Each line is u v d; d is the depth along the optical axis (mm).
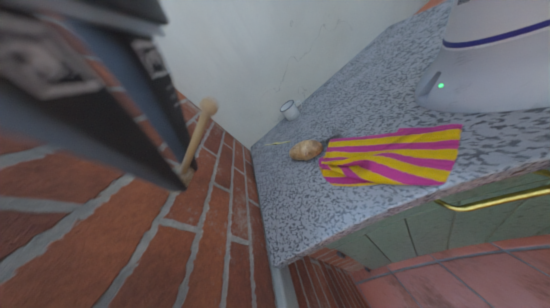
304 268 442
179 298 176
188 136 117
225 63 546
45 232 145
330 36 571
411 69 384
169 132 102
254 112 687
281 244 315
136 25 78
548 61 203
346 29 572
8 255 132
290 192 388
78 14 58
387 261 640
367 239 415
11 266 130
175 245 202
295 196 368
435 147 245
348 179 302
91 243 155
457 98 253
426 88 293
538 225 500
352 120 401
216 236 260
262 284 278
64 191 165
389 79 409
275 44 545
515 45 204
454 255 648
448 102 262
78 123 51
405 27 518
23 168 161
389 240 455
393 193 242
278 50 558
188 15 461
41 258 137
